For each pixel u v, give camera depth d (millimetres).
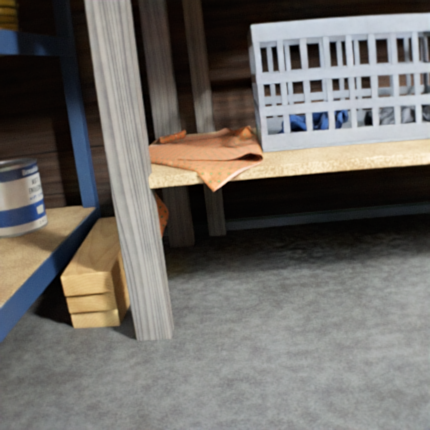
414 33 858
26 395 762
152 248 851
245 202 1438
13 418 705
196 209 1450
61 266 1077
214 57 1332
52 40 1117
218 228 1417
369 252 1181
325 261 1160
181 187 1321
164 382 768
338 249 1223
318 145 923
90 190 1363
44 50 1065
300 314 931
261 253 1255
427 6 1264
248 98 1358
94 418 695
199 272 1181
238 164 834
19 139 1416
